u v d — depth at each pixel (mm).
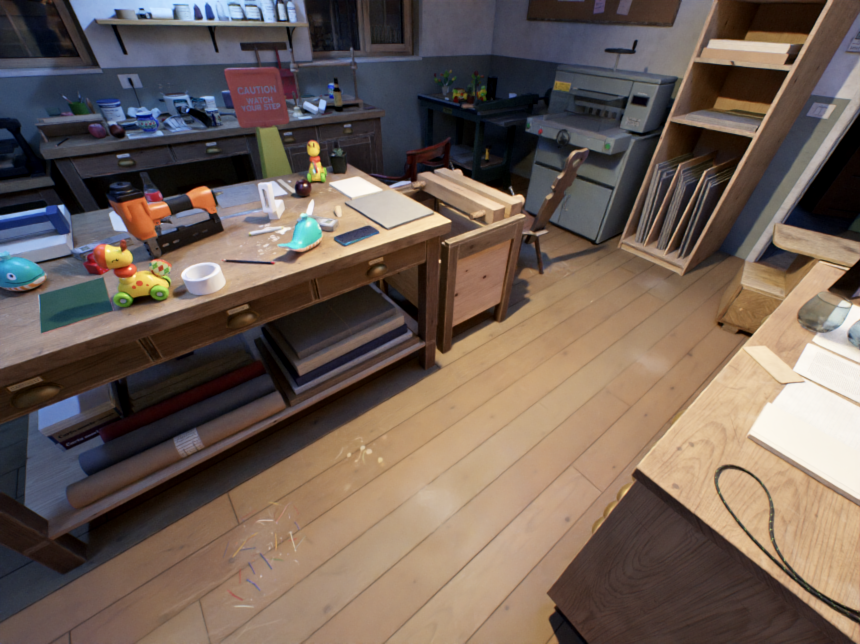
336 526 1411
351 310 1733
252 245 1290
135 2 2397
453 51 3954
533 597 1256
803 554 566
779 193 2779
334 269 1258
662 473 661
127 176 2823
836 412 777
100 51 2413
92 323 955
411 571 1304
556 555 1356
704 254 2975
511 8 3858
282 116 1954
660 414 1857
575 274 2850
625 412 1860
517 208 1927
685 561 678
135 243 1278
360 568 1307
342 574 1291
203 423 1470
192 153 2428
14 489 1482
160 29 2529
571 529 1427
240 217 1459
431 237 1468
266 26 2873
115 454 1315
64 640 1137
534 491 1537
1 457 1583
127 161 2231
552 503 1501
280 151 1992
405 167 2948
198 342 1134
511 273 2143
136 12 2422
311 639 1156
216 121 2450
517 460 1642
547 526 1433
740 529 592
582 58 3502
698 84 2527
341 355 1649
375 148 3219
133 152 2244
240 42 2827
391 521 1430
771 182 2791
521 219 1924
